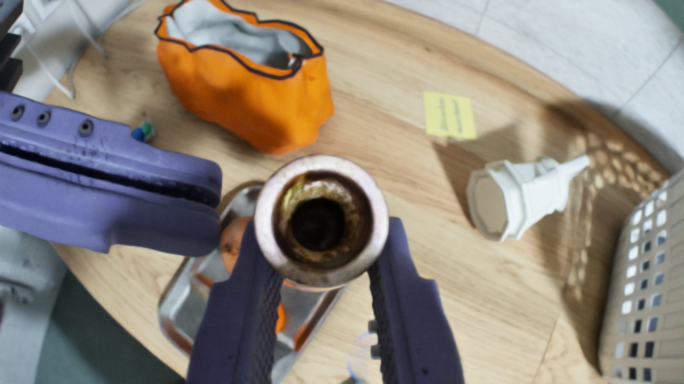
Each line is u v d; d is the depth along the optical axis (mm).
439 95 463
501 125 449
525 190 303
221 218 371
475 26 443
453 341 66
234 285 82
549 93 450
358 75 474
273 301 94
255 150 422
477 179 360
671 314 168
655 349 172
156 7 563
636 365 196
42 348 978
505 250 376
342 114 446
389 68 482
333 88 463
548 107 469
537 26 375
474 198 377
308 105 345
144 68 486
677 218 207
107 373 1003
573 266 366
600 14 283
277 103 320
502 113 457
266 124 339
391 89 465
